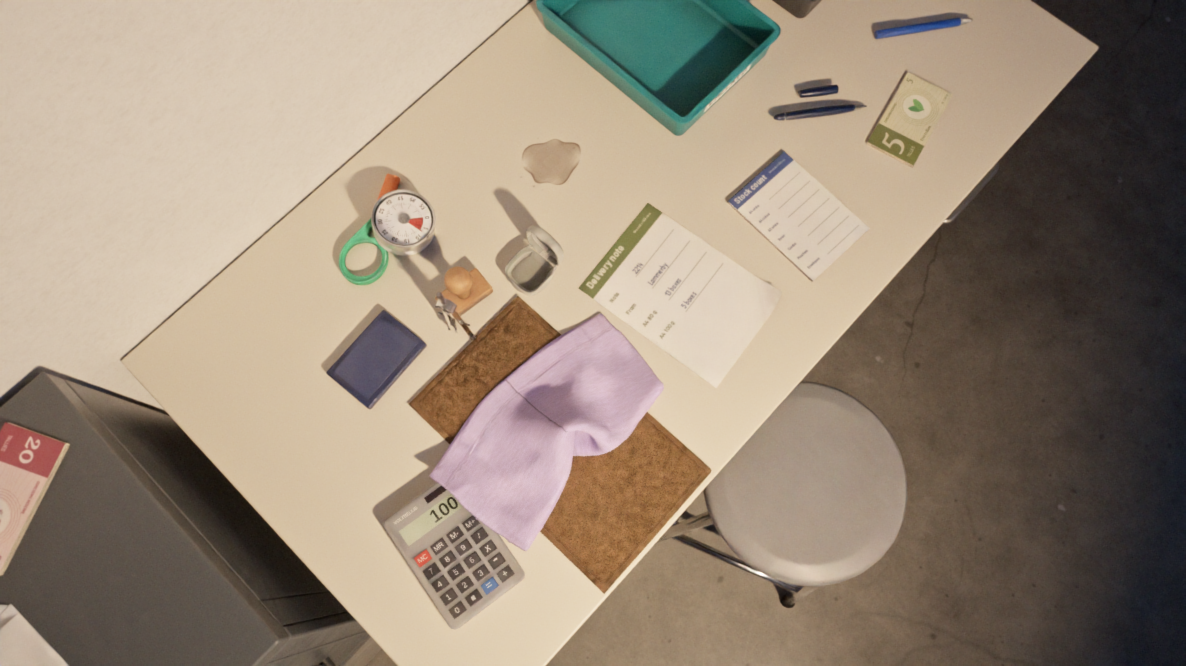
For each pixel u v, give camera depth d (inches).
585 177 39.30
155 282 35.21
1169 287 68.01
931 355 66.54
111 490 31.31
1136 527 62.44
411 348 36.41
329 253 38.30
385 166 39.59
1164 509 62.80
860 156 39.46
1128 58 74.43
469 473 34.67
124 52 25.99
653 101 38.22
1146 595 61.00
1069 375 65.94
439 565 33.56
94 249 31.05
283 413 36.11
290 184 37.71
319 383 36.48
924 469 63.89
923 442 64.50
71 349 34.07
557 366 36.29
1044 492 63.27
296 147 36.13
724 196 38.93
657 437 35.47
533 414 34.78
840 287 37.53
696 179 39.20
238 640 29.69
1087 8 76.03
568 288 37.66
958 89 40.47
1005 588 61.26
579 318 37.23
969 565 61.77
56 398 32.38
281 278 37.96
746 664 59.92
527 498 34.48
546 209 38.83
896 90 40.50
